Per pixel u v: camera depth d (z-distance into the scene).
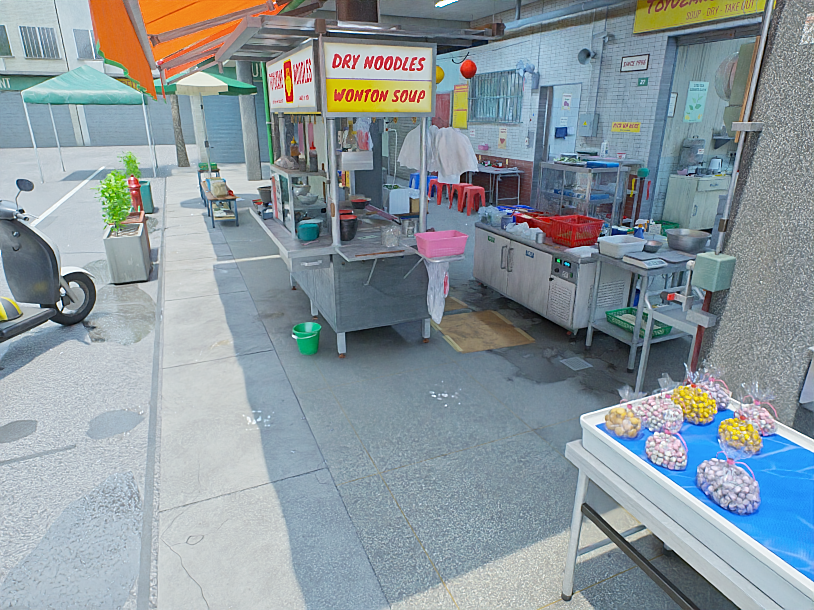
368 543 2.117
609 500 2.353
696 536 1.304
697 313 1.832
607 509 2.300
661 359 3.703
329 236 3.678
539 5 8.108
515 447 2.727
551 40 7.968
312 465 2.586
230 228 7.911
